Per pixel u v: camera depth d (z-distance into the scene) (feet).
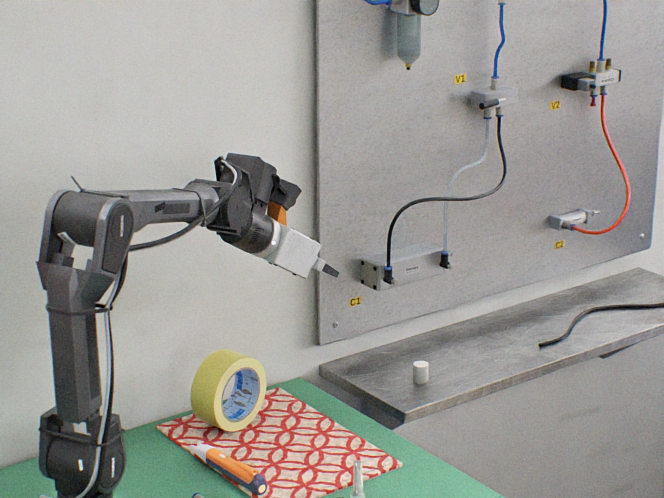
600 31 7.894
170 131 6.439
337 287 7.227
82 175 6.225
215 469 6.274
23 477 6.218
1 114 5.912
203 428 6.642
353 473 5.975
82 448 5.258
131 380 6.686
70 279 5.012
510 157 7.734
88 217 5.043
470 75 7.385
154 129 6.384
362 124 7.031
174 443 6.524
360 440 6.527
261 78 6.664
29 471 6.269
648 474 9.458
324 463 6.315
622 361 8.947
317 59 6.768
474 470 8.368
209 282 6.807
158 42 6.274
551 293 8.352
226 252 6.819
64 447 5.283
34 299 6.249
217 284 6.839
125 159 6.335
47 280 5.049
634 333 7.767
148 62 6.271
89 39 6.064
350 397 7.587
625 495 9.364
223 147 6.641
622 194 8.396
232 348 7.004
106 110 6.209
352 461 6.333
